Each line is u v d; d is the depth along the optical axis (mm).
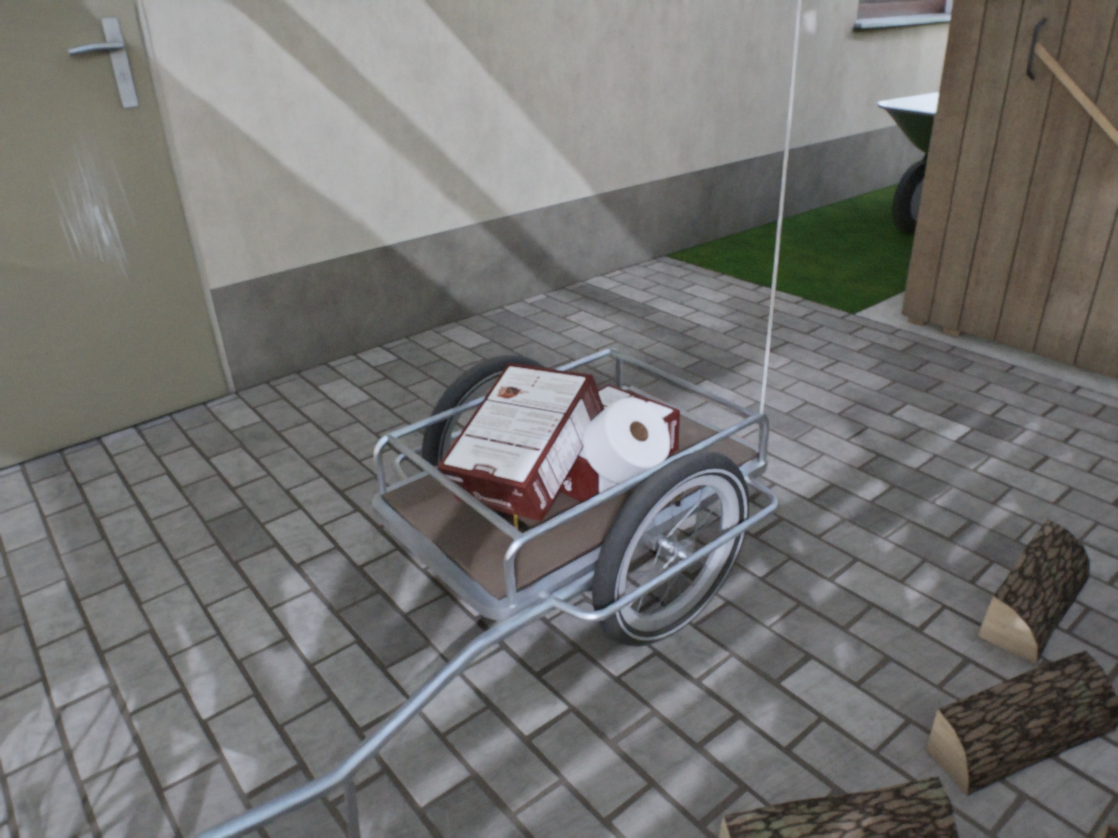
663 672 1508
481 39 2704
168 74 2144
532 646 1579
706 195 3710
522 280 3197
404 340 2915
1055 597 1544
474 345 2856
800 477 2063
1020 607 1487
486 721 1422
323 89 2429
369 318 2819
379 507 1610
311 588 1750
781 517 1919
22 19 1876
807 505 1954
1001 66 2357
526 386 1577
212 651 1588
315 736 1400
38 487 2135
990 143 2459
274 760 1359
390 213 2725
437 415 1675
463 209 2904
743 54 3533
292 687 1501
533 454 1446
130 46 2045
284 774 1335
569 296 3253
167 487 2117
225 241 2407
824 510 1934
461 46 2667
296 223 2528
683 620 1577
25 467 2231
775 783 1290
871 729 1373
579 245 3323
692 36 3304
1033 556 1595
